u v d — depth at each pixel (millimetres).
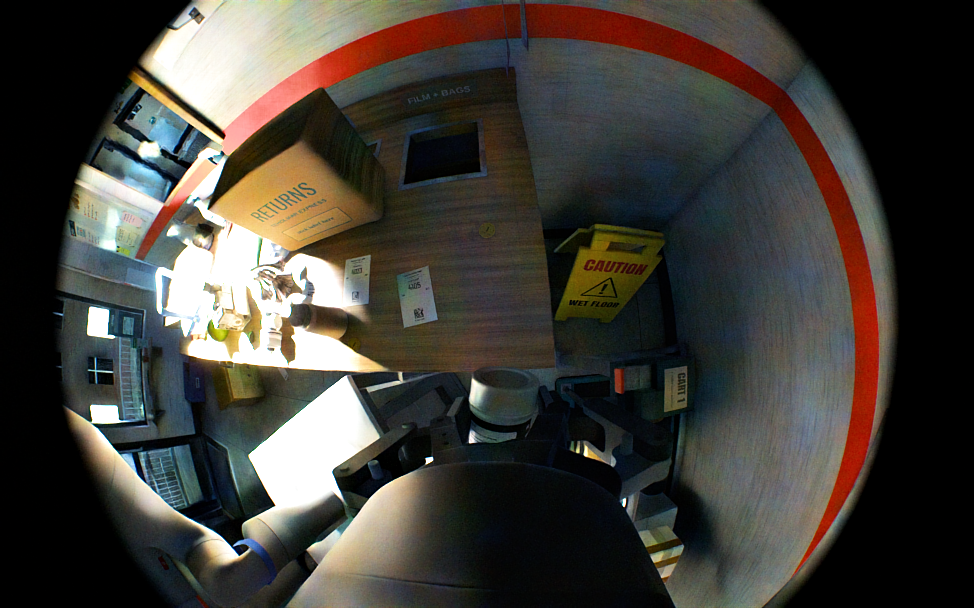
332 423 385
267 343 399
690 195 726
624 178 718
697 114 355
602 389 977
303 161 244
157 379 1113
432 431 108
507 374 169
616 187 779
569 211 984
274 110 343
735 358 577
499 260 395
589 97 417
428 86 390
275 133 268
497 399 143
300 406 1364
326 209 365
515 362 371
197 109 202
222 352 488
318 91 230
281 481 389
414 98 418
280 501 384
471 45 305
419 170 665
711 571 334
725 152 437
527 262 388
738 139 360
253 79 232
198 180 418
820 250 190
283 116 243
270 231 370
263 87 266
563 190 835
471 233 408
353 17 196
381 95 394
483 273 396
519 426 148
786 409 307
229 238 548
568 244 951
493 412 144
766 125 235
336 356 418
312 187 301
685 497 715
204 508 1197
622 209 927
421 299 405
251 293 485
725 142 399
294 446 393
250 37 131
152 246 573
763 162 311
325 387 1349
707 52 169
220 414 1524
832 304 167
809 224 211
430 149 603
